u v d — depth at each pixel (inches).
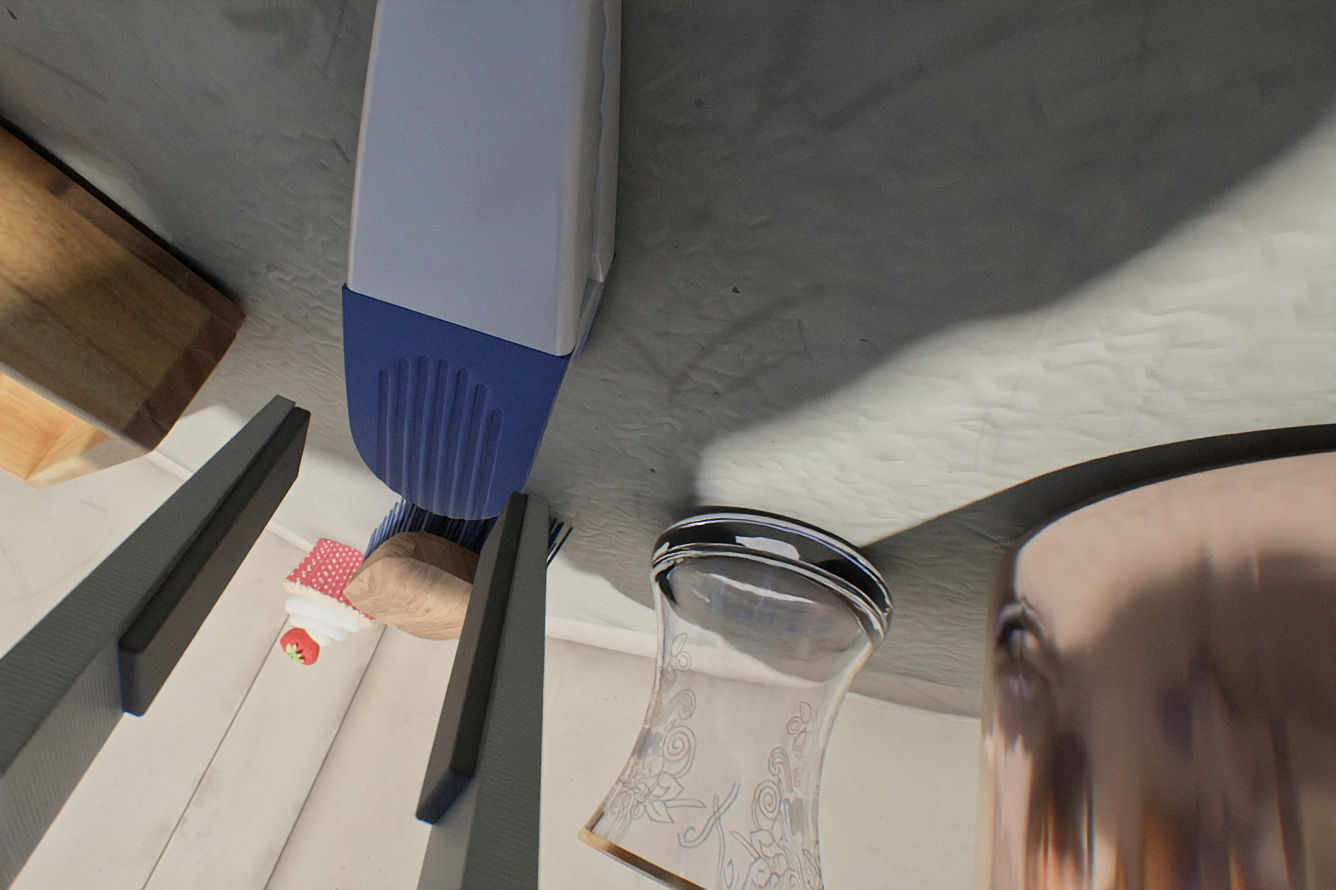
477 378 4.10
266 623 19.95
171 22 4.38
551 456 7.74
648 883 11.99
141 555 2.00
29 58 5.29
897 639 8.28
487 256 3.49
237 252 6.60
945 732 10.23
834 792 10.80
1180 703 3.34
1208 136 2.70
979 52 2.77
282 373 8.85
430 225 3.49
